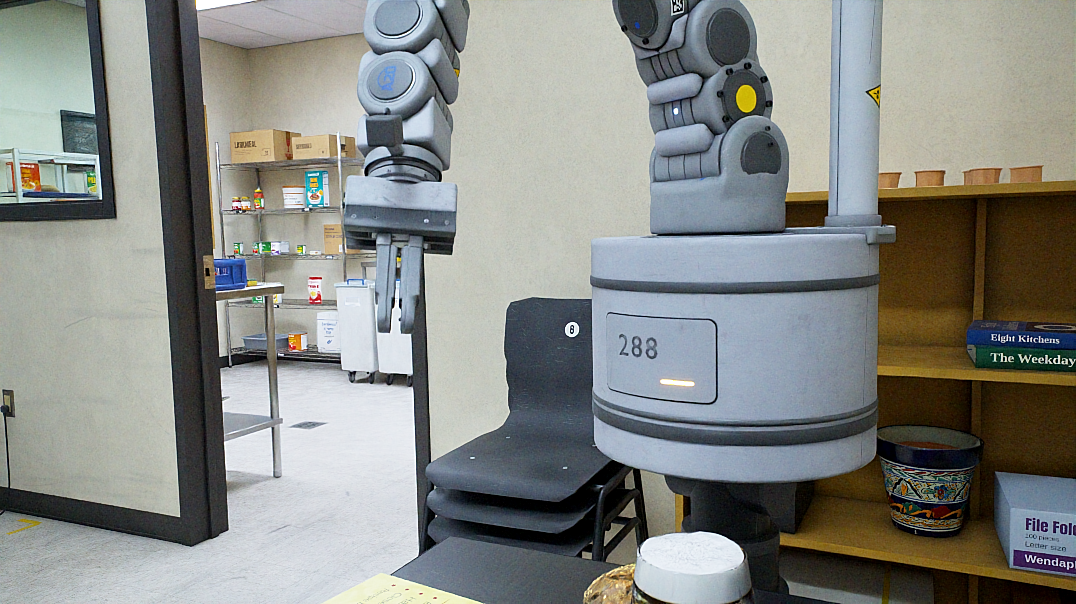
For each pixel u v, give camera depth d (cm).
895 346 187.0
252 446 438.7
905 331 188.6
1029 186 148.4
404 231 69.8
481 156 234.8
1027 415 179.8
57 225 318.0
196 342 300.3
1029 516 155.6
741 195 89.8
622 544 226.8
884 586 183.4
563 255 226.5
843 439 87.9
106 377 314.1
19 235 328.3
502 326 237.0
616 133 216.5
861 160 89.8
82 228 312.0
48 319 325.6
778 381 84.7
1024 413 180.0
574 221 224.1
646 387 89.4
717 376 85.3
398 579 92.1
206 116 676.4
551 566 95.0
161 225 293.8
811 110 194.9
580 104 220.2
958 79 181.3
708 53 88.3
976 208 178.1
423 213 70.4
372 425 478.9
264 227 729.2
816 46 193.2
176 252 291.8
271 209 677.6
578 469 184.0
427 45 74.8
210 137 682.9
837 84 90.5
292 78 699.7
